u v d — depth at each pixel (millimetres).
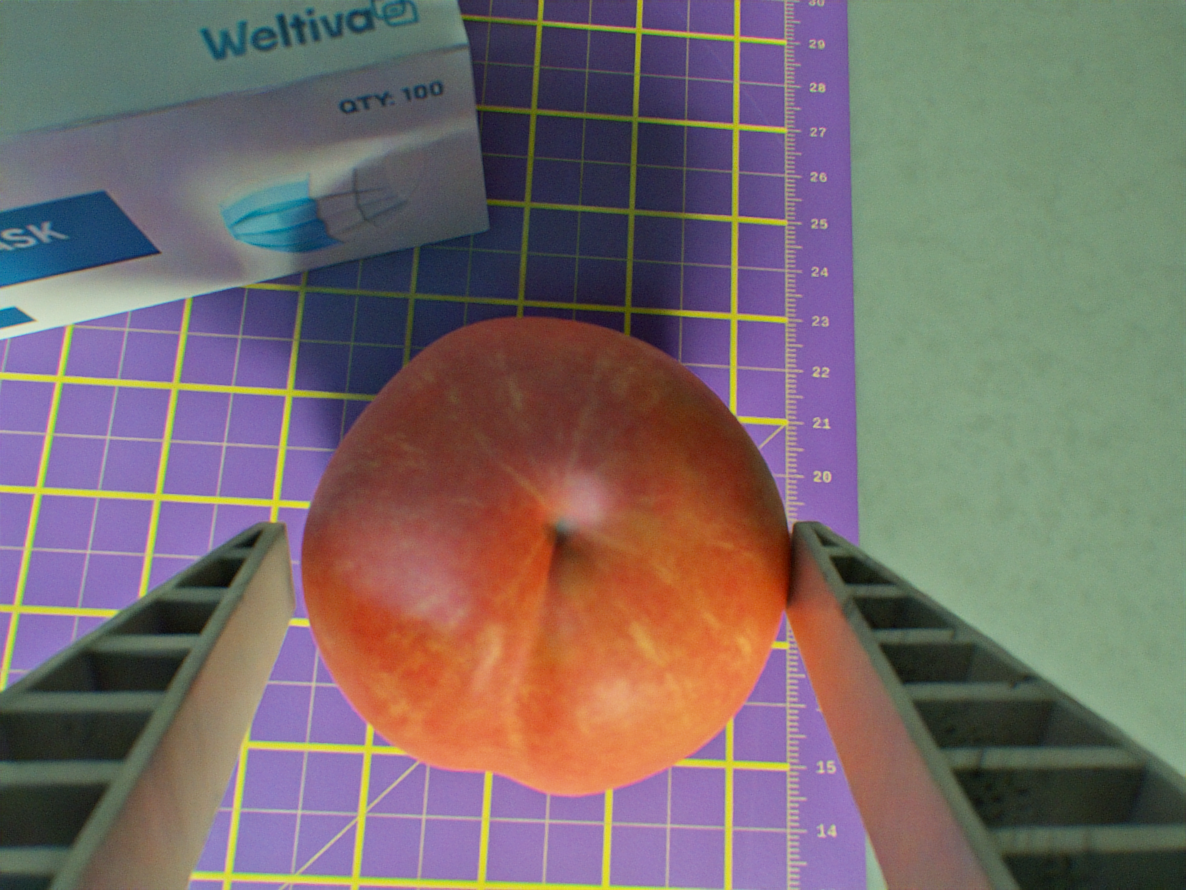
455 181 200
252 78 155
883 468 222
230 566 143
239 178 178
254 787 194
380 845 193
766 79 241
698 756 201
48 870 88
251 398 213
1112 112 249
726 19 244
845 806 200
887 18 251
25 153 155
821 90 241
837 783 201
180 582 135
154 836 102
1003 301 234
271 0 158
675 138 235
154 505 206
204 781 117
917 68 248
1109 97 250
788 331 225
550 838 195
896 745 111
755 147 236
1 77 152
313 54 157
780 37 244
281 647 201
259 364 215
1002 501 222
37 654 197
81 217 176
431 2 160
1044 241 239
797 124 238
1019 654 214
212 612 132
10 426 208
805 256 230
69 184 166
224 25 157
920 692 116
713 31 243
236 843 191
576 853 195
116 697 111
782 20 245
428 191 201
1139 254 239
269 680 199
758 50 242
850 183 235
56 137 153
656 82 238
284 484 209
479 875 193
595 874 194
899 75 248
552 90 236
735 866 196
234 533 206
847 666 129
